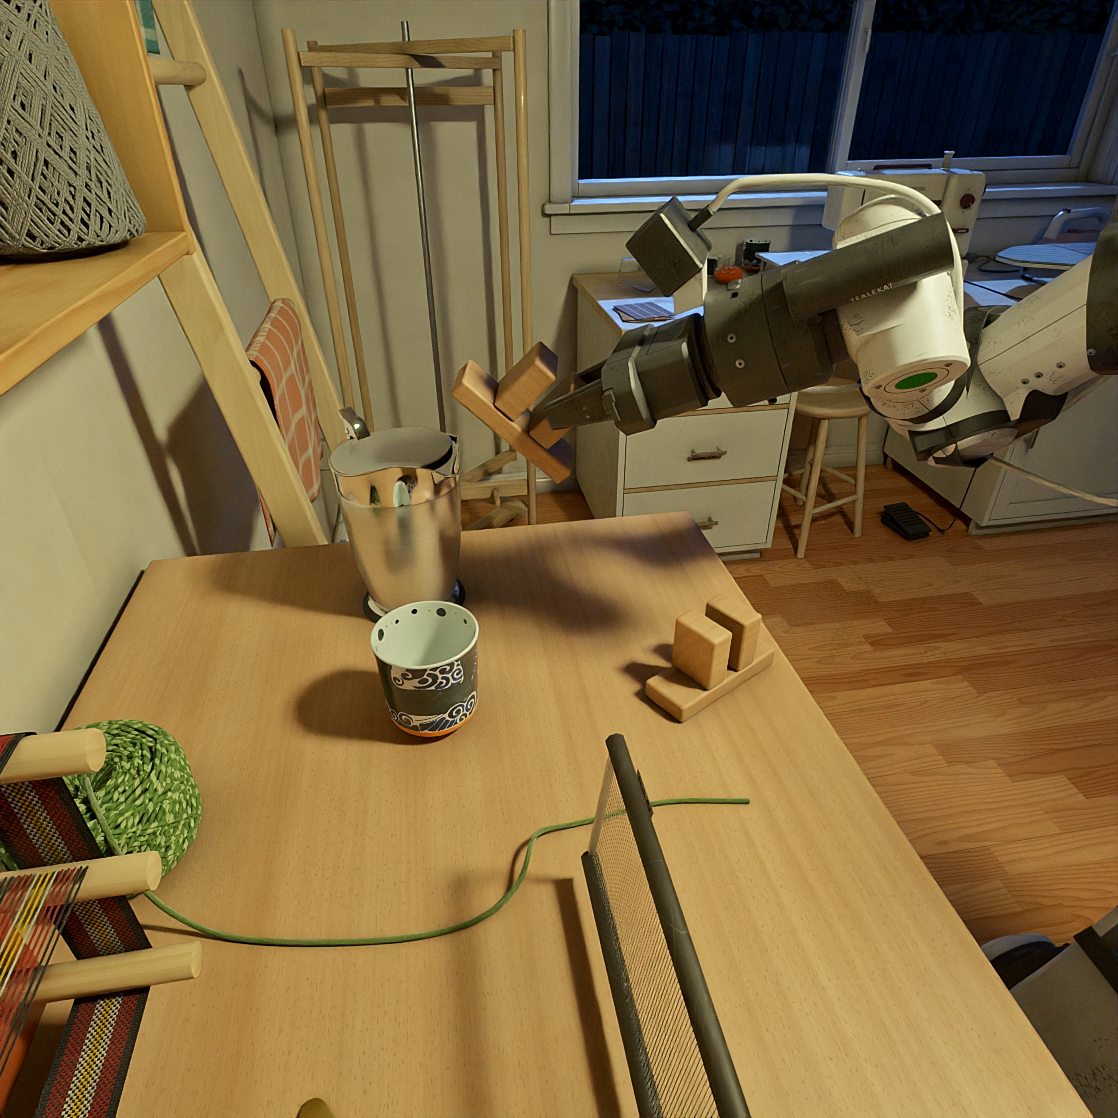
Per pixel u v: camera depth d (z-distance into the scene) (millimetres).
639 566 807
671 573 795
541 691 642
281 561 821
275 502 855
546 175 2140
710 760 575
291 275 1105
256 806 542
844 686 1806
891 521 2437
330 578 792
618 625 719
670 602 750
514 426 601
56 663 643
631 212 2221
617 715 617
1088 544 2349
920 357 461
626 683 650
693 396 536
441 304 2279
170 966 377
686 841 514
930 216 437
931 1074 392
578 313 2323
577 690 643
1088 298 580
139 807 458
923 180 1934
